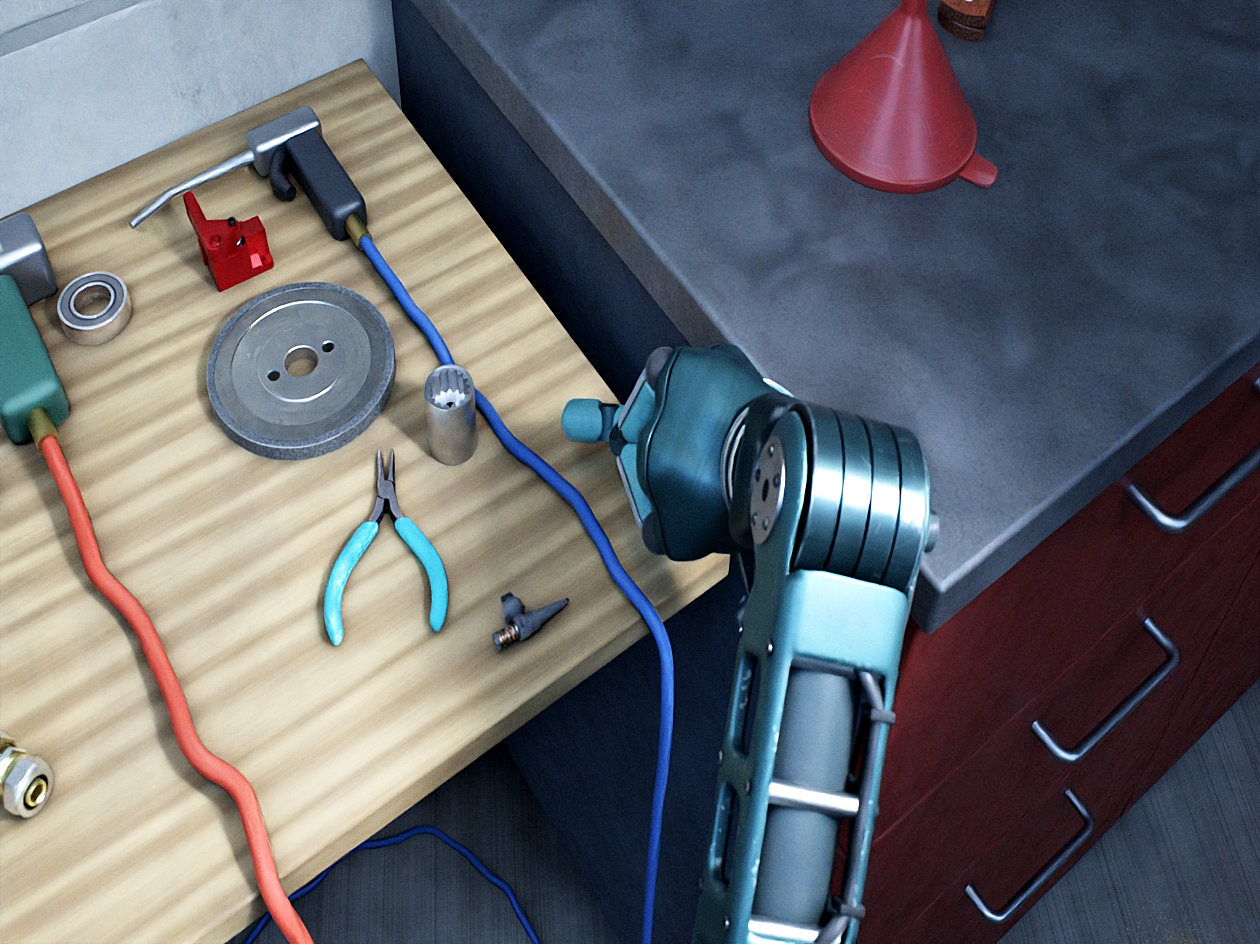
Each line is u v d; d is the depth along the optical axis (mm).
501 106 897
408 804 701
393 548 776
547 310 893
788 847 527
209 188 948
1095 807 1352
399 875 1527
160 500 788
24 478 793
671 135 841
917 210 810
